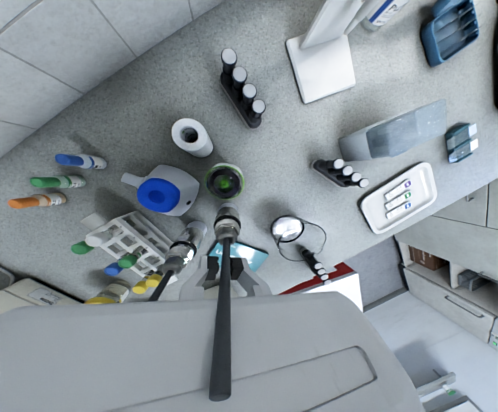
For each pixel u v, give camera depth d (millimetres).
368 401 62
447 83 268
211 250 337
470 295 1173
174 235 314
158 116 234
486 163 348
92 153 241
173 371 54
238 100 215
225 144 262
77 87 197
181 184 235
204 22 199
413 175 332
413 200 358
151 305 72
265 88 238
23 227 269
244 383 58
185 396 51
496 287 1128
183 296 87
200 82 225
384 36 229
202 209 301
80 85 197
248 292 113
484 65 263
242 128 256
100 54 176
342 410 57
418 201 361
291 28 213
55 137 226
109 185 262
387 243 1605
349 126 276
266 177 293
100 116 224
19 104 176
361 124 278
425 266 1455
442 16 223
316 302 104
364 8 147
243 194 300
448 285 1302
